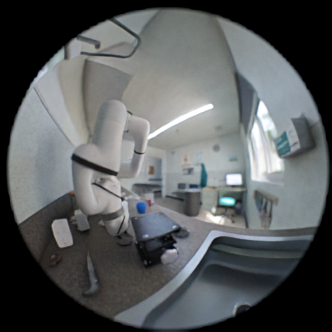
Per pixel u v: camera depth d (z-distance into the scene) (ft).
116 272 0.202
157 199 11.884
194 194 6.296
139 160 1.014
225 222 4.378
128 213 1.206
